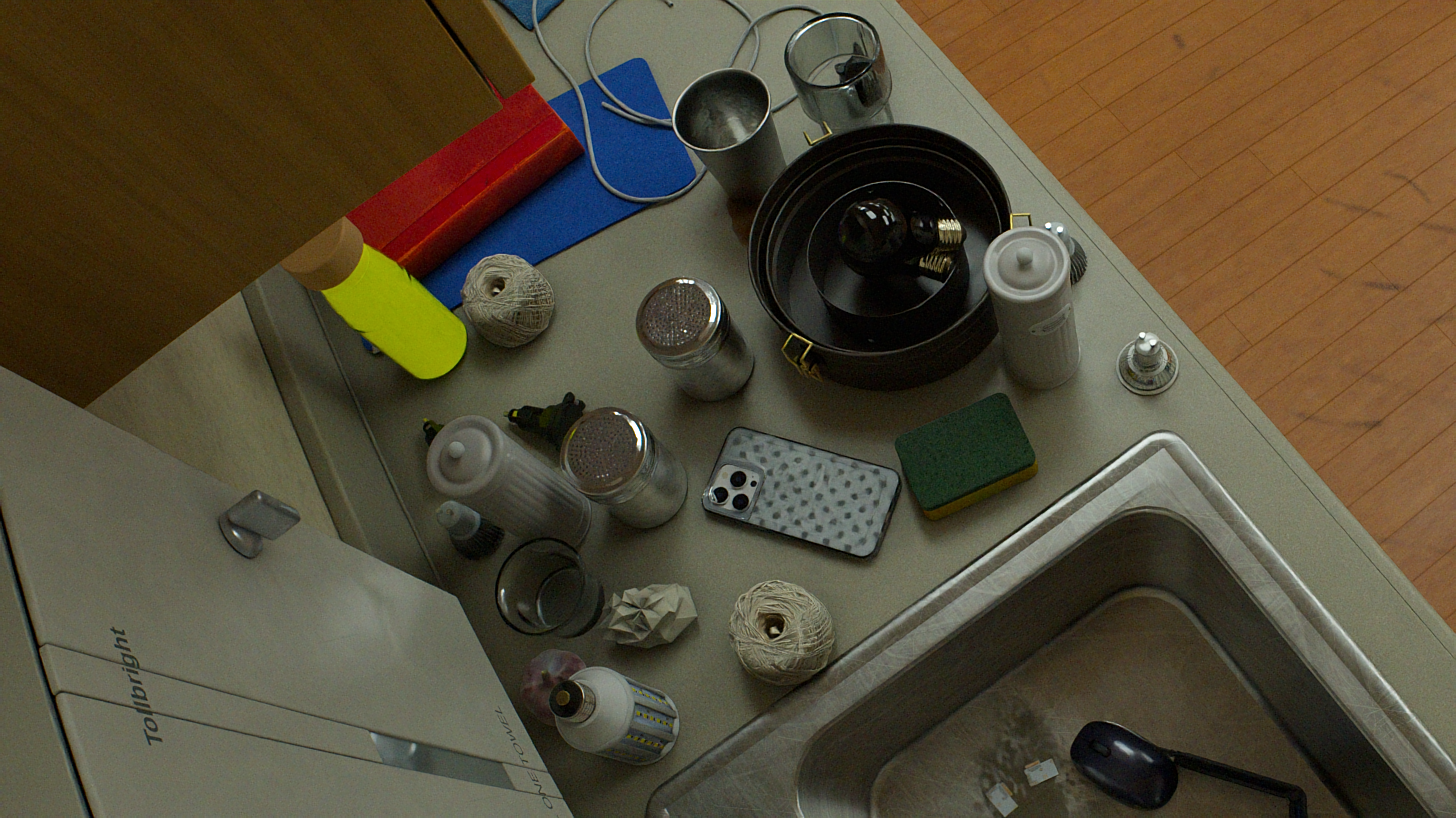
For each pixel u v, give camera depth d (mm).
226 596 429
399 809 459
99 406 586
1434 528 1825
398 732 503
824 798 889
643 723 794
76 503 363
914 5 2241
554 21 1115
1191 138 2105
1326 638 866
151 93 385
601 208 1024
